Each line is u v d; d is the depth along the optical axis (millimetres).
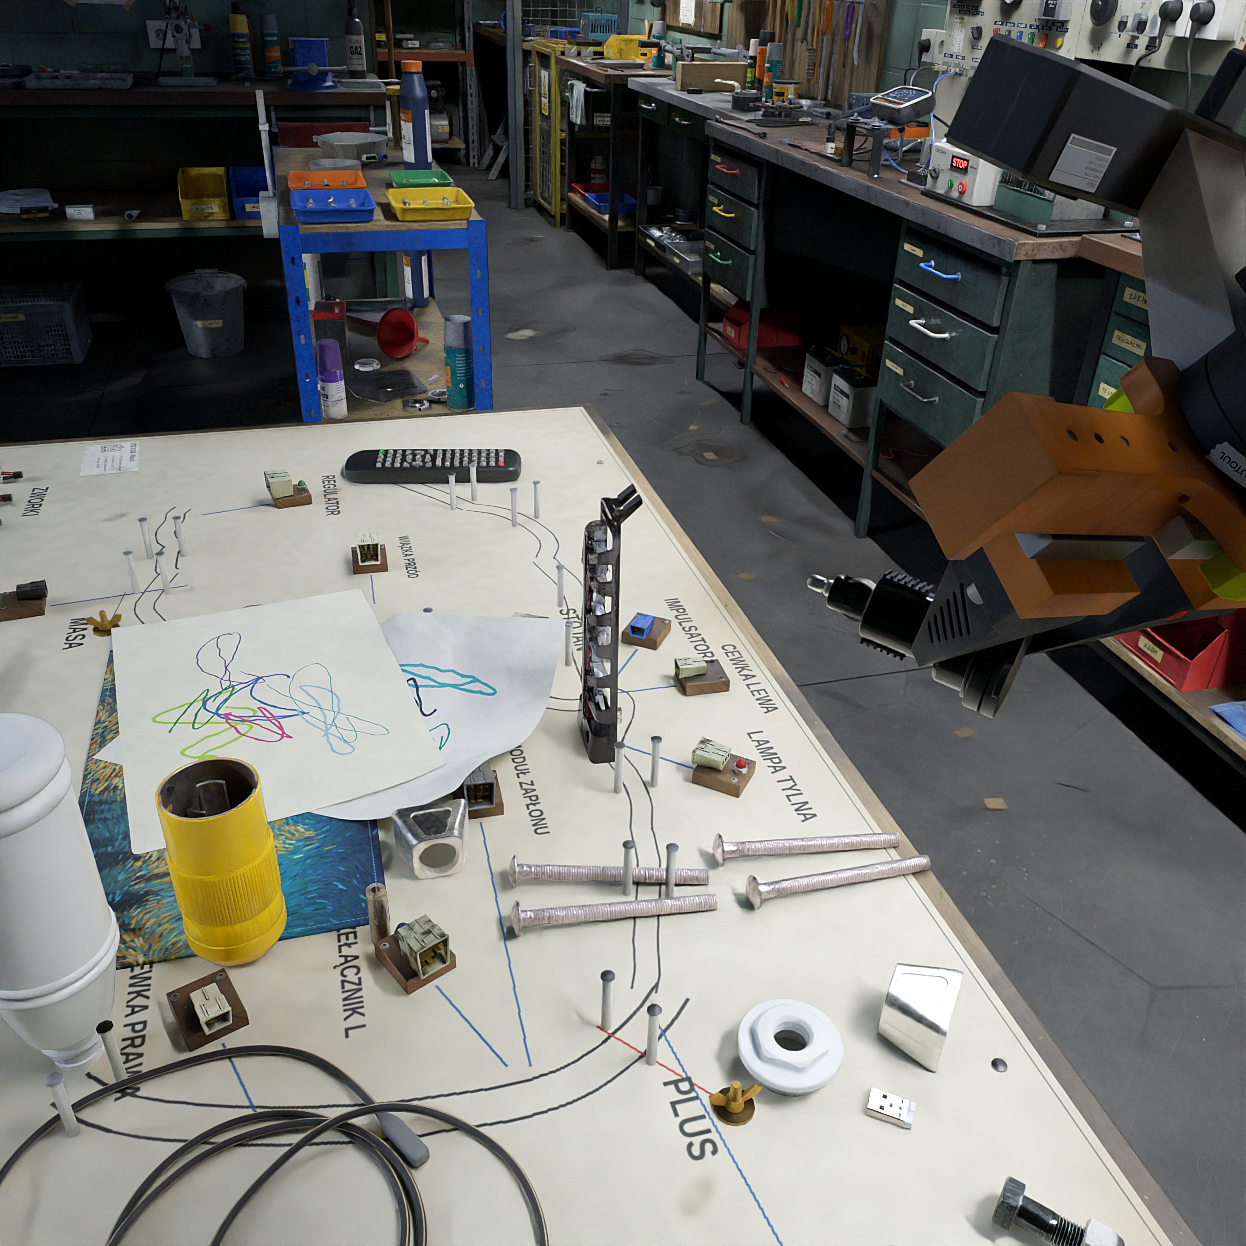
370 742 808
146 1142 537
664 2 5595
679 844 729
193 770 607
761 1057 567
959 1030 608
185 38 3590
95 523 1106
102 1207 509
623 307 4802
